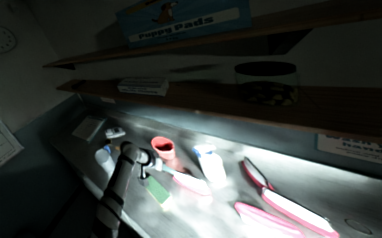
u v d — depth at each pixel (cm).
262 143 52.8
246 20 28.2
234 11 28.7
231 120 56.0
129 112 100.1
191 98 47.9
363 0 22.4
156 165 42.4
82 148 91.3
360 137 24.0
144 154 42.8
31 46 114.4
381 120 24.9
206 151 49.6
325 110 29.7
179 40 37.6
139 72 74.7
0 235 84.4
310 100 33.1
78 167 78.1
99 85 91.3
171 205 50.3
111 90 76.8
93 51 91.3
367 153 37.1
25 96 105.6
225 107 39.2
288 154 48.5
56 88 118.7
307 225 36.6
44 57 121.1
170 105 47.8
